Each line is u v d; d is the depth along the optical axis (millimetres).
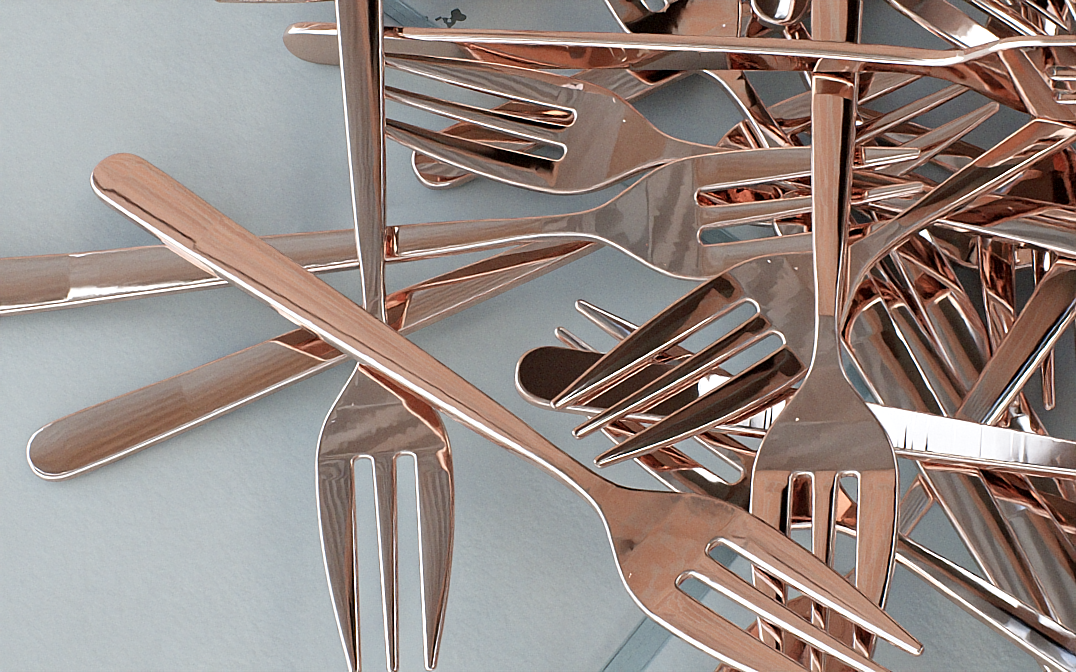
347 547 444
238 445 475
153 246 479
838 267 437
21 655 461
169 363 482
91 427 473
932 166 492
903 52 452
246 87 504
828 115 456
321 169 496
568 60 480
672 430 432
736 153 465
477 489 470
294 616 462
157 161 498
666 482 438
